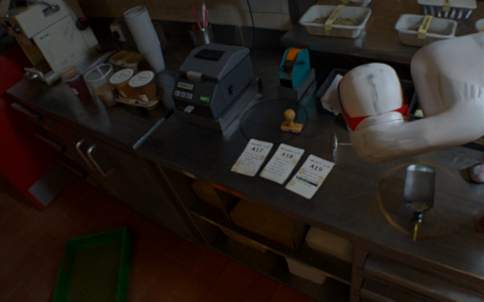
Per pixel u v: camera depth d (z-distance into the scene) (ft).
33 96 4.937
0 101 5.717
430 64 1.143
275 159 3.010
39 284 5.590
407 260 2.210
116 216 6.560
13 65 5.774
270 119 3.442
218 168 3.052
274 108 3.566
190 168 3.117
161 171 3.845
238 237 4.879
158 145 3.446
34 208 7.112
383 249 2.268
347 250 3.403
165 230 6.119
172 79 4.423
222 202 3.831
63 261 5.576
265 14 4.247
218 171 3.024
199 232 4.852
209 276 5.293
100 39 6.170
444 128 1.093
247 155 3.109
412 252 2.145
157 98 3.850
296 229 3.372
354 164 2.808
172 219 4.779
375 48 3.211
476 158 2.604
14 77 5.844
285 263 4.669
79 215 6.740
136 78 3.783
